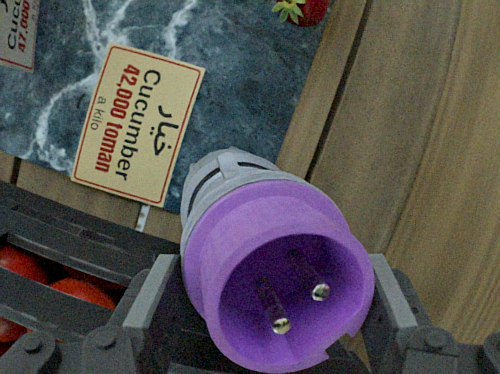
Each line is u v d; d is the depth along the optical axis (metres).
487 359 0.055
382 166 0.263
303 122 0.244
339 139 0.252
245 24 0.222
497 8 0.196
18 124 0.206
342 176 0.258
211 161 0.167
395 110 0.255
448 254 0.205
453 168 0.224
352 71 0.243
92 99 0.212
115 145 0.221
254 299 0.114
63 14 0.196
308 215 0.084
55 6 0.194
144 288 0.089
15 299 0.106
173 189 0.236
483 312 0.159
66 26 0.199
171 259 0.103
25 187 0.217
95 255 0.174
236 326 0.099
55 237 0.172
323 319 0.095
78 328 0.110
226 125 0.234
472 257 0.183
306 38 0.231
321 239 0.114
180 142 0.228
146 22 0.209
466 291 0.178
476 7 0.223
